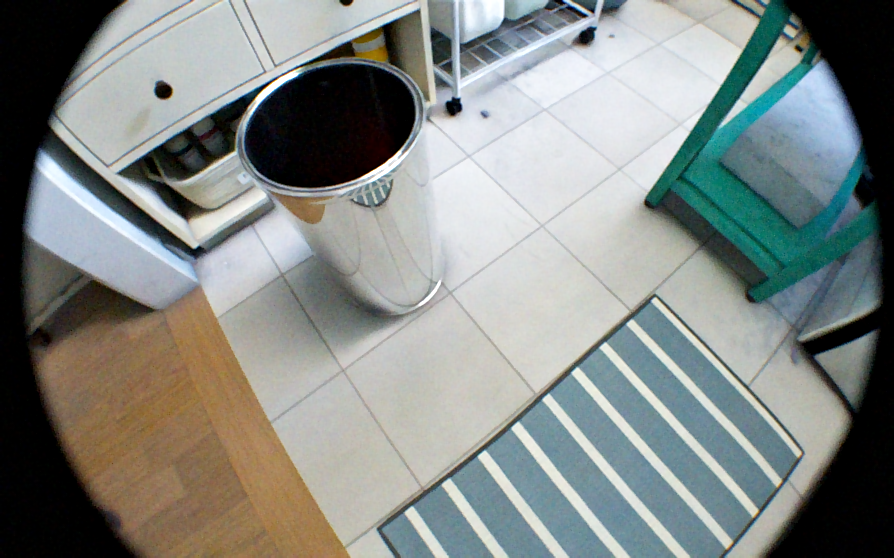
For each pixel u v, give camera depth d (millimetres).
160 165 823
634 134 1092
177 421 791
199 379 831
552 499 707
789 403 756
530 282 905
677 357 812
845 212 961
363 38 898
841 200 805
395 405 797
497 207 998
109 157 607
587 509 695
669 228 954
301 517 708
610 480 716
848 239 568
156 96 571
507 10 998
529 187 1022
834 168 725
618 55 1252
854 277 735
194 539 686
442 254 921
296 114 573
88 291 939
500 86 1194
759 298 828
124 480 732
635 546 661
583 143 1082
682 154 794
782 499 671
